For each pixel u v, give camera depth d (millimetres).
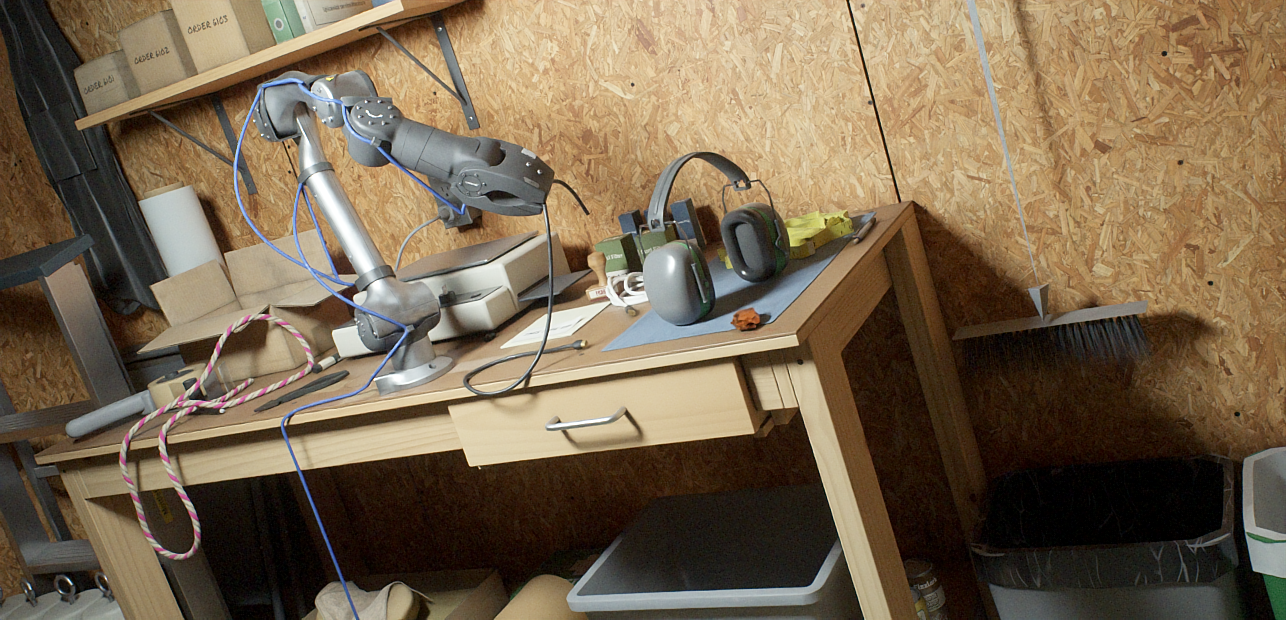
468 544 2584
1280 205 1662
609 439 1575
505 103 2160
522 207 1574
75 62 2512
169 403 2018
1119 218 1760
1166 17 1645
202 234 2389
